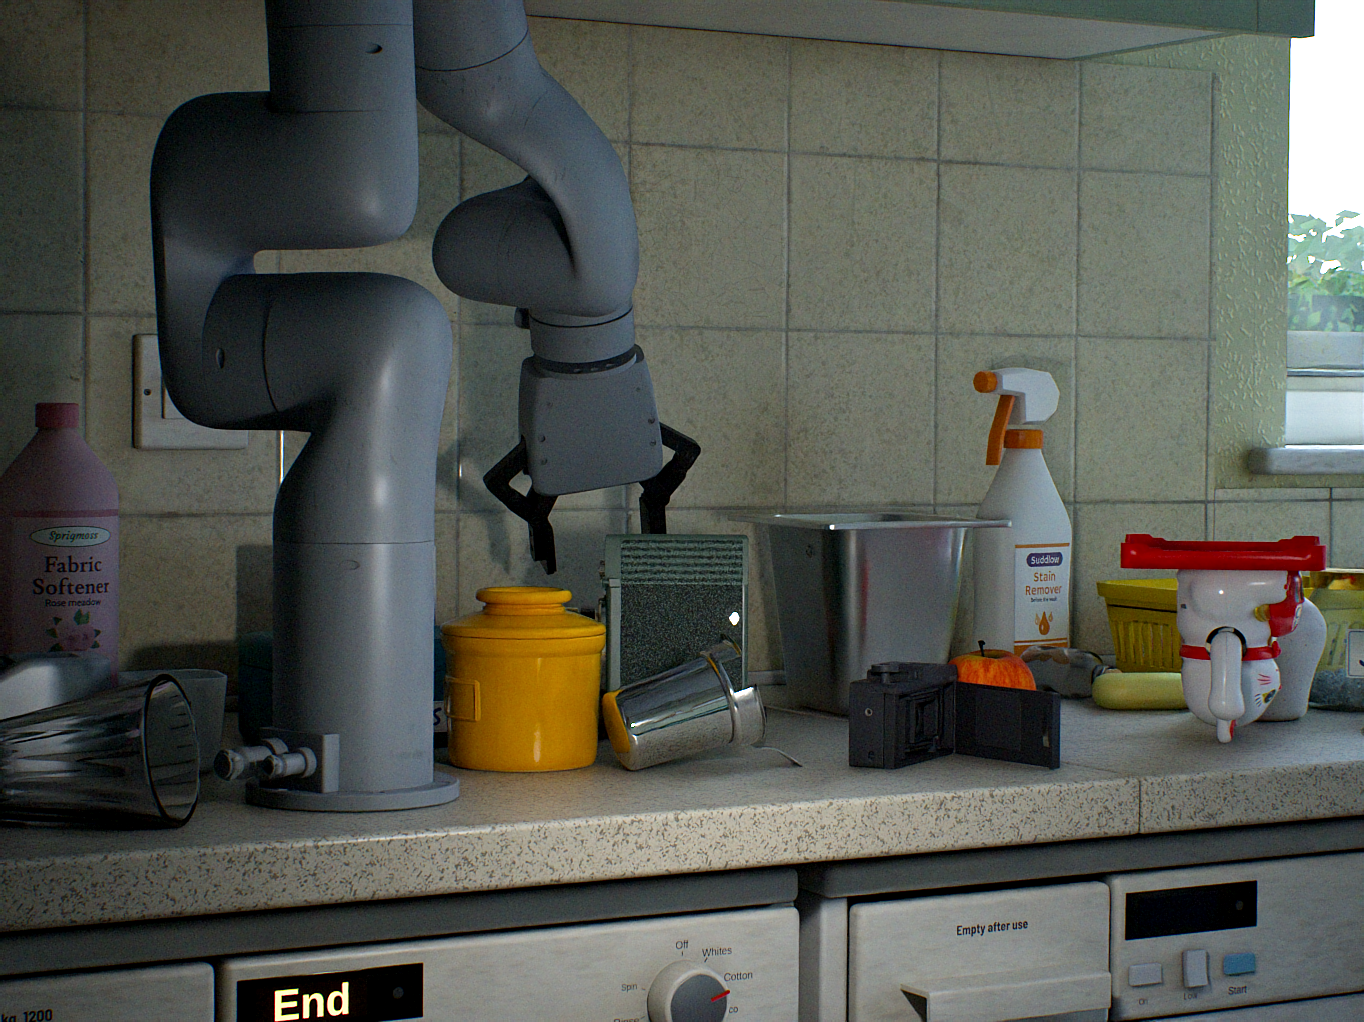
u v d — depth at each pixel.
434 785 1.690
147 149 2.125
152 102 2.125
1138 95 2.582
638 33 2.326
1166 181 2.601
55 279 2.093
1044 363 2.540
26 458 1.941
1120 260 2.578
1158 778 1.843
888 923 1.803
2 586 1.939
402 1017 1.638
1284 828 1.967
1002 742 1.907
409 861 1.582
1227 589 1.987
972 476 2.505
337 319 1.655
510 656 1.822
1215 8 2.224
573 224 1.890
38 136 2.084
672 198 2.347
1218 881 1.935
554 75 2.290
